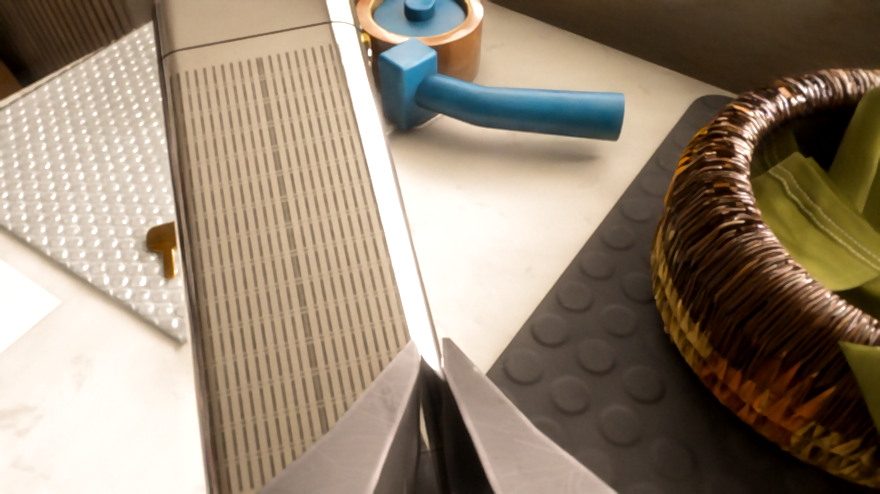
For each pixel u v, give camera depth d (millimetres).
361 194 136
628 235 406
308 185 137
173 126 142
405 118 457
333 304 128
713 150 313
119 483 308
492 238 408
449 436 108
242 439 118
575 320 365
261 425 119
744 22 538
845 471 280
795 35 520
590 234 410
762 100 336
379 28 464
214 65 147
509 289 382
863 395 241
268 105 143
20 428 325
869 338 243
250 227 133
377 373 123
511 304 375
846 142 342
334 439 87
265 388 122
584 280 383
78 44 1133
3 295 377
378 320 127
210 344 125
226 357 124
